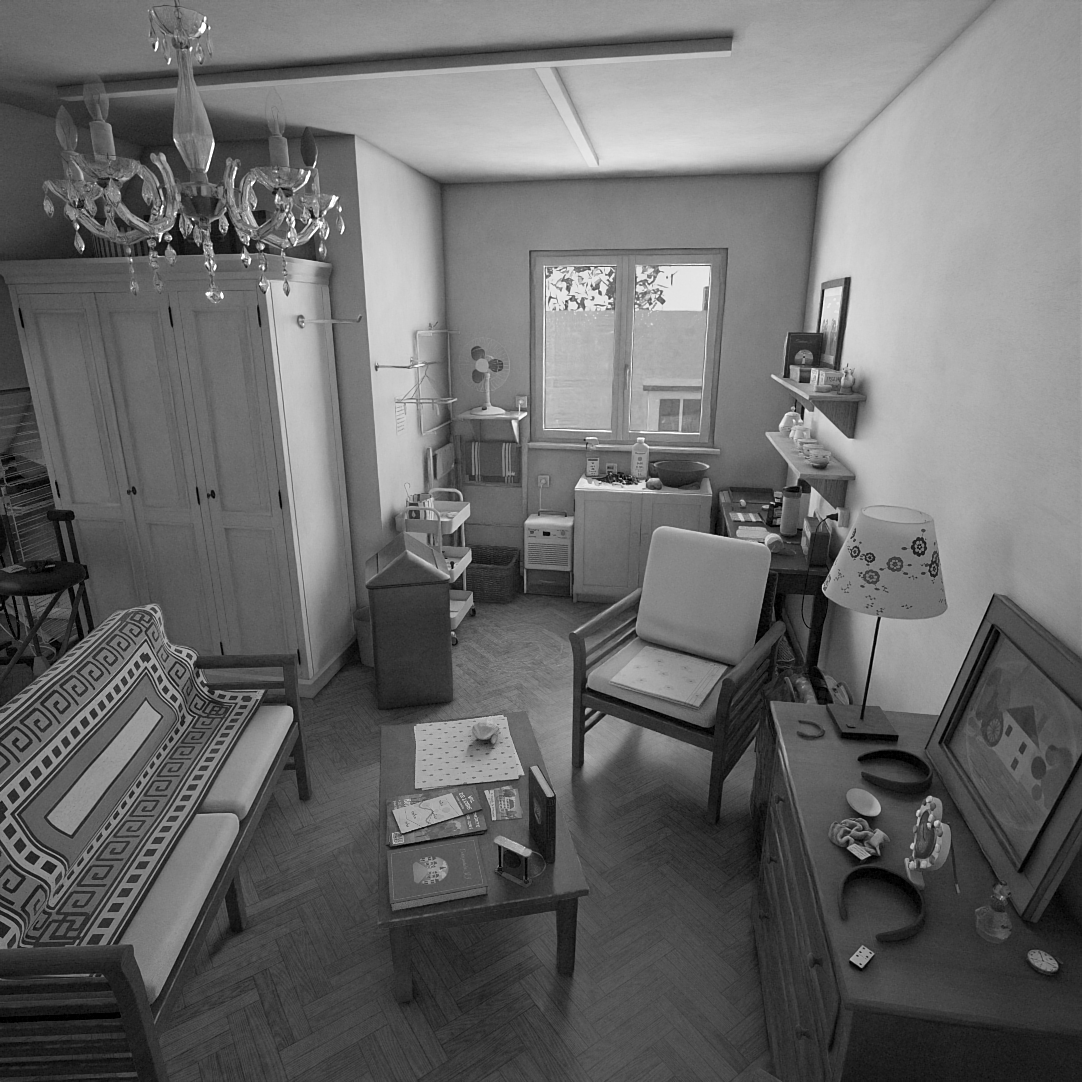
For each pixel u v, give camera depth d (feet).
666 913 7.030
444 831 6.641
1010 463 5.138
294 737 8.198
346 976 6.346
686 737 8.213
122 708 6.740
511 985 6.265
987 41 5.855
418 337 13.228
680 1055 5.654
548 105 8.760
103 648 6.818
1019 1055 3.545
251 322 9.353
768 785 7.171
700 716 8.026
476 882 5.944
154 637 7.533
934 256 6.866
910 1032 3.622
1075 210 4.441
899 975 3.667
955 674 5.879
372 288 11.075
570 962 6.352
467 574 14.596
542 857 6.355
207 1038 5.777
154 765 6.930
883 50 6.870
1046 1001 3.511
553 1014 5.999
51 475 10.692
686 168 12.486
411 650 10.497
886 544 5.176
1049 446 4.621
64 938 4.993
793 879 5.241
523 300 14.387
